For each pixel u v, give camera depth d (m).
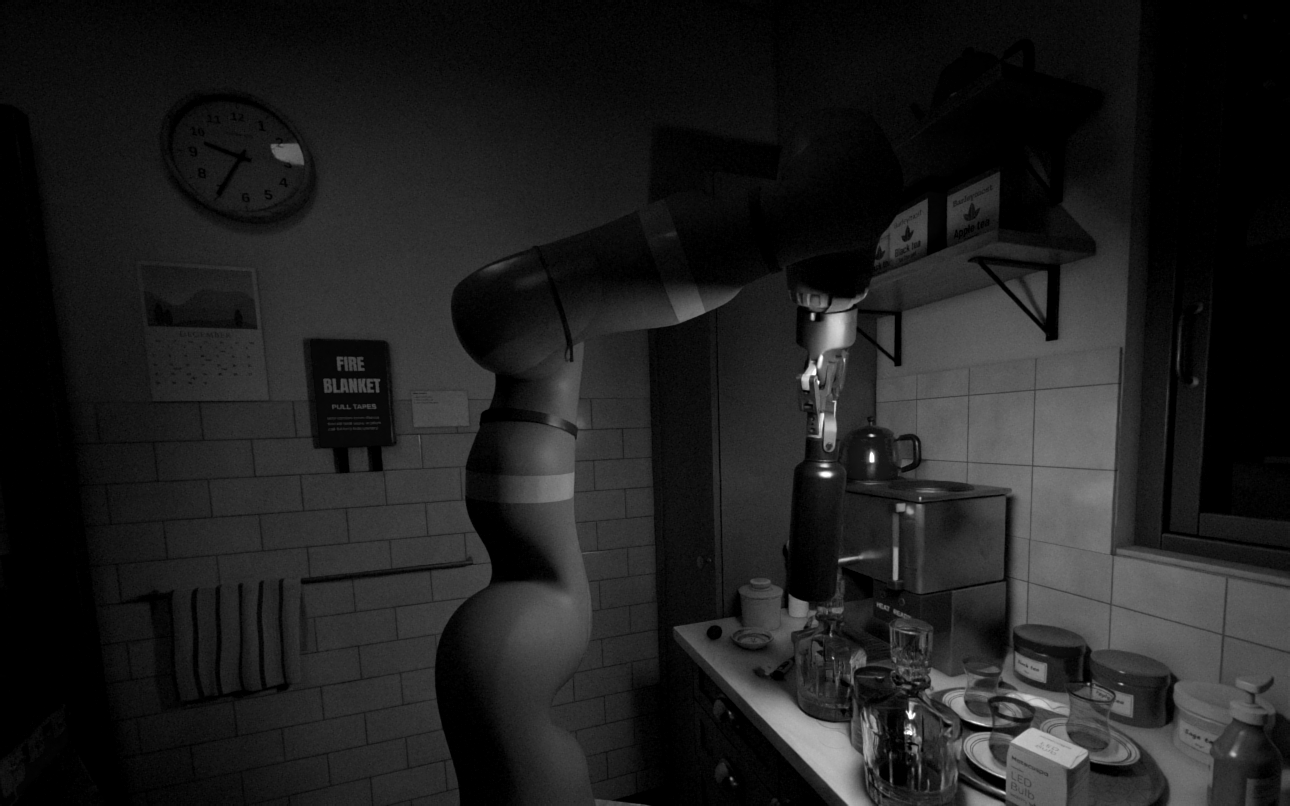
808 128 0.555
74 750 1.162
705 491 1.345
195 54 1.273
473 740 0.611
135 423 1.287
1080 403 0.949
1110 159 0.890
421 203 1.466
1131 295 0.883
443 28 1.452
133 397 1.282
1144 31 0.845
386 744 1.540
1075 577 0.976
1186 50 0.827
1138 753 0.712
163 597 1.286
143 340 1.280
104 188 1.235
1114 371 0.895
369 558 1.488
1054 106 0.895
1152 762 0.706
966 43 1.129
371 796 1.537
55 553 1.181
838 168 0.510
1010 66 0.817
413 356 1.488
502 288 0.543
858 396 1.426
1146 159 0.870
